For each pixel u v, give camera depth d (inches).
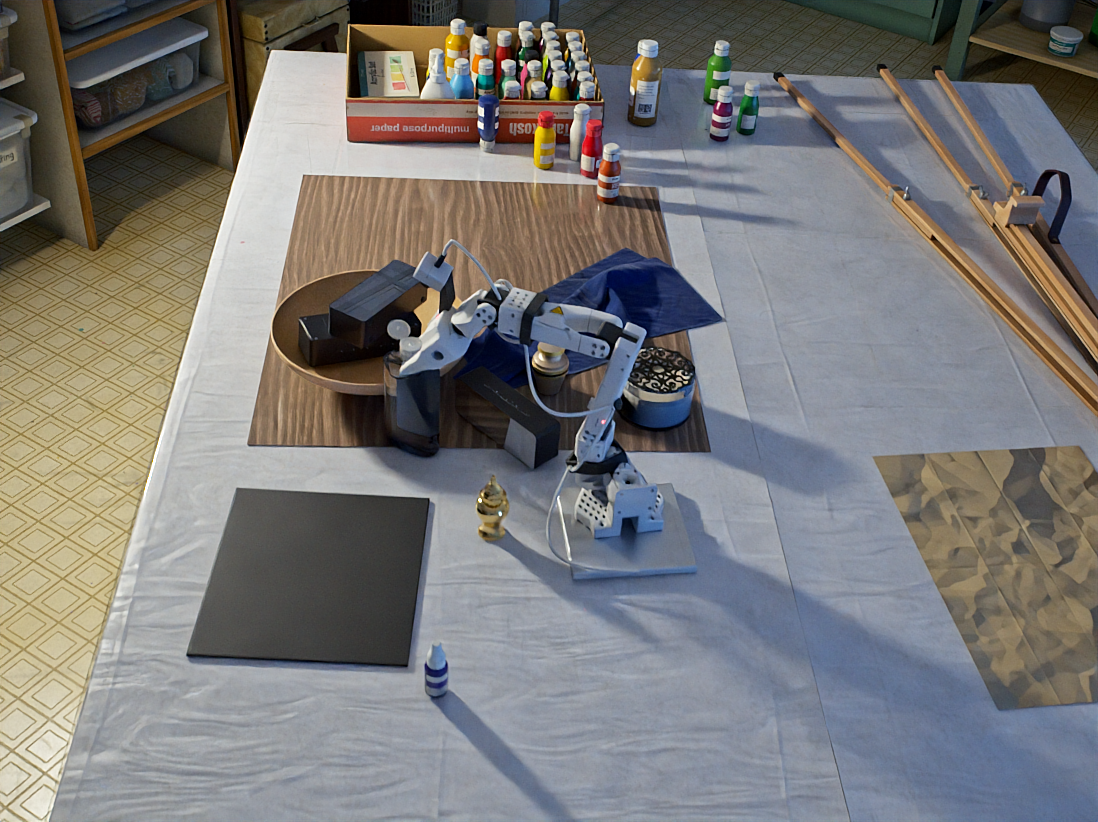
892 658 58.24
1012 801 52.84
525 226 84.08
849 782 52.87
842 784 52.73
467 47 97.24
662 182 89.99
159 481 63.47
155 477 63.67
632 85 94.61
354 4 162.97
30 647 91.87
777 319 78.16
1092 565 63.75
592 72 95.68
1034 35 174.55
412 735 53.14
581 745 53.38
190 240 133.33
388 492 64.08
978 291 81.78
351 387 65.88
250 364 71.05
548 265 80.74
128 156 145.46
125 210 136.80
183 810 49.71
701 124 97.20
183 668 54.88
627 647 57.58
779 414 71.13
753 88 94.01
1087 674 58.31
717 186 90.13
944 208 90.12
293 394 69.25
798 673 57.13
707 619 59.21
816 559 62.70
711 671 56.89
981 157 96.46
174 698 53.67
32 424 109.93
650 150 93.45
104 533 100.86
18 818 81.53
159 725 52.60
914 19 186.28
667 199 88.23
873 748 54.35
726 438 69.21
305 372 66.27
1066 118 171.13
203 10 134.12
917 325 78.78
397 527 62.04
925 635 59.45
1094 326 76.39
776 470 67.48
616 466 61.95
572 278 79.73
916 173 93.77
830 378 74.00
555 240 83.04
